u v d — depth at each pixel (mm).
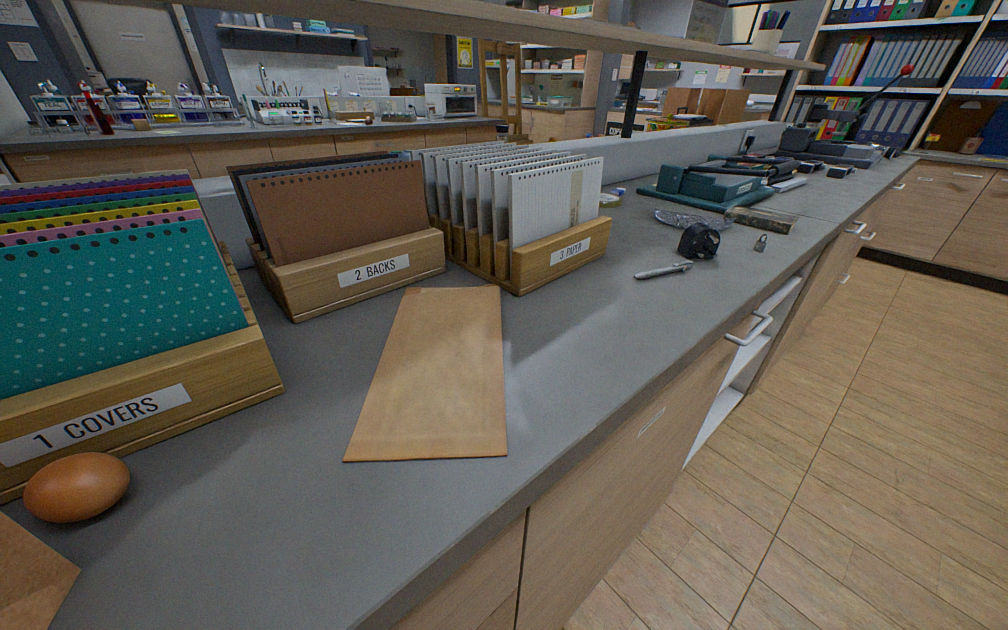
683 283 559
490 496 265
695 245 626
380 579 219
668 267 581
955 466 1337
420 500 261
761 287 555
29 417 239
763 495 1223
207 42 3511
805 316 1545
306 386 354
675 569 1029
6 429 235
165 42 5108
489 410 333
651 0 6648
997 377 1765
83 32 4538
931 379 1741
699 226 626
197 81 5360
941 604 975
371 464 285
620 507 662
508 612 469
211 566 223
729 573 1024
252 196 386
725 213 822
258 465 281
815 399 1609
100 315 262
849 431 1462
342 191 446
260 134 1926
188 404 296
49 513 221
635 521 858
